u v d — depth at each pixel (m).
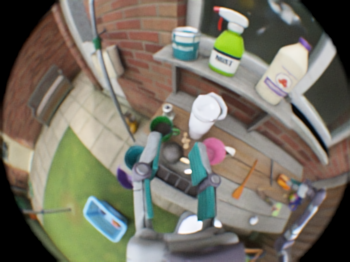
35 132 1.240
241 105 0.537
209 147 0.552
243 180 0.499
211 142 0.505
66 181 1.139
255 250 0.499
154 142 0.108
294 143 0.454
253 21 0.781
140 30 0.403
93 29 0.264
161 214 1.117
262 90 0.265
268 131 0.551
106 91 1.744
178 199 0.471
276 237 0.501
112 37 0.496
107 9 0.275
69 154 1.315
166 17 0.302
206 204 0.083
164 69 0.609
